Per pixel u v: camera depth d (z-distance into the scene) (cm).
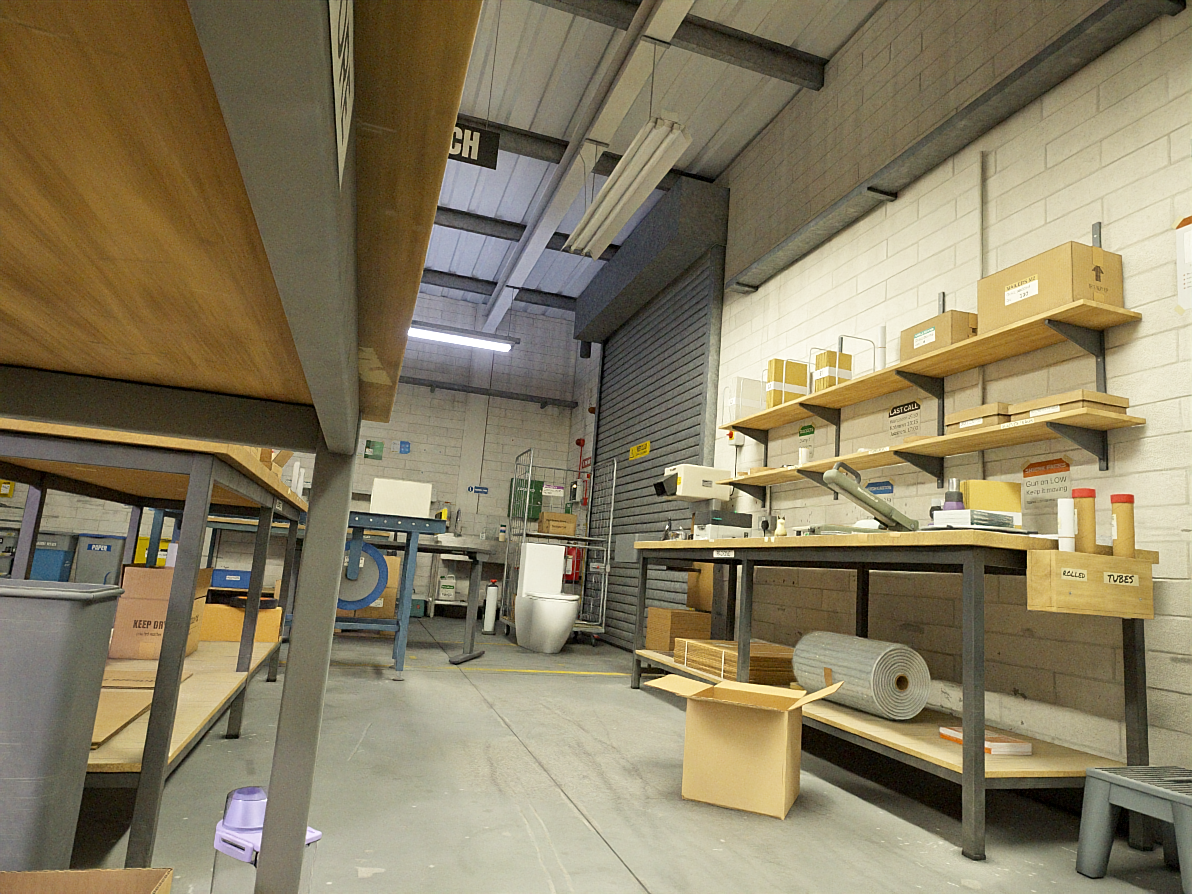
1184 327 224.9
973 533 197.6
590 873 161.5
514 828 185.3
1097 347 248.4
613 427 737.9
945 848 195.8
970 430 265.9
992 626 278.2
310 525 74.6
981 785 191.8
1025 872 182.9
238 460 165.1
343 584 401.3
